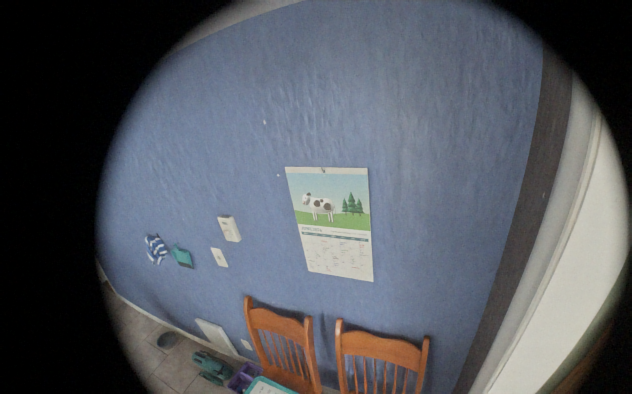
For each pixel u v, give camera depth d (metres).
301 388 1.278
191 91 0.706
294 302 1.145
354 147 0.652
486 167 0.573
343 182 0.707
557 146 0.379
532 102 0.467
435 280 0.808
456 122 0.542
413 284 0.848
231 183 0.864
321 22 0.506
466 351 0.955
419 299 0.878
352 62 0.538
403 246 0.775
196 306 1.607
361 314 1.032
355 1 0.462
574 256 0.335
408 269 0.819
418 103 0.546
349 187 0.710
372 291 0.933
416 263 0.795
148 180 1.031
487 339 0.708
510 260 0.600
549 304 0.393
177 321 1.985
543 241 0.390
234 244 1.055
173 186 0.988
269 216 0.892
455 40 0.453
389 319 0.992
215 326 1.629
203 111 0.735
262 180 0.811
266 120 0.687
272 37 0.553
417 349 0.954
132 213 1.257
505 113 0.498
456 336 0.924
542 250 0.393
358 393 1.238
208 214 1.005
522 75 0.446
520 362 0.493
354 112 0.602
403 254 0.792
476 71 0.473
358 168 0.670
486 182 0.592
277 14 0.517
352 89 0.573
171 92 0.730
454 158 0.586
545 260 0.382
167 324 2.152
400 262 0.814
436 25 0.447
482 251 0.696
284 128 0.684
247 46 0.582
